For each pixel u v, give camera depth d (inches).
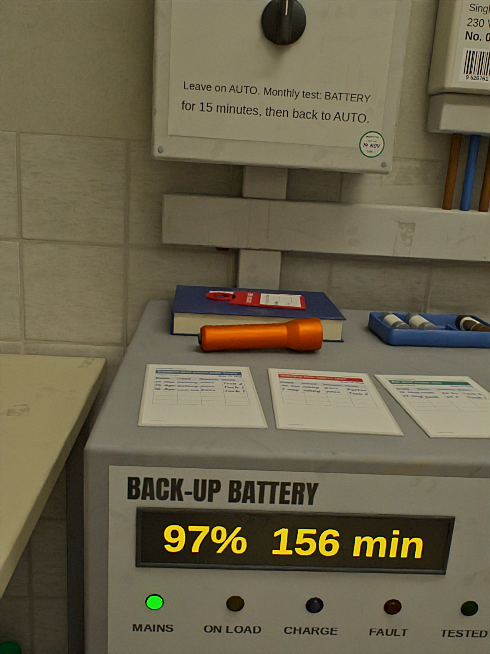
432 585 20.01
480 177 36.15
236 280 36.90
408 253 35.12
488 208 35.48
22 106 33.98
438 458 18.96
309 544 19.36
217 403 21.69
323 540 19.35
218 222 34.15
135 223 35.90
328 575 19.73
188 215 33.97
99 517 18.81
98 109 34.21
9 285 36.49
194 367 25.11
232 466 18.57
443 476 19.00
